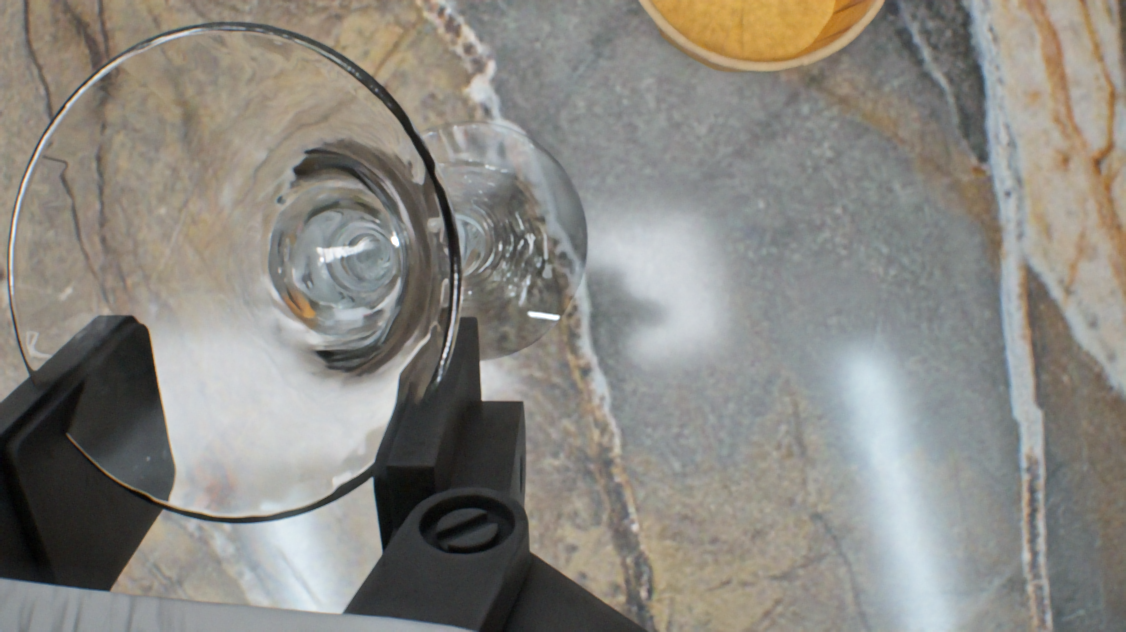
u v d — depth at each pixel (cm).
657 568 27.4
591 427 27.1
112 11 26.9
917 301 26.0
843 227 26.0
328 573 28.2
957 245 25.8
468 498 8.8
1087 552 26.3
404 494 9.0
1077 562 26.4
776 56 25.6
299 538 28.1
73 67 27.2
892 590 26.9
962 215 25.7
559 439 27.2
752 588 27.2
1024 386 26.0
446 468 9.6
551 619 7.9
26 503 9.4
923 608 26.9
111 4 26.9
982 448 26.3
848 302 26.2
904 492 26.6
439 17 26.2
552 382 27.0
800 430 26.6
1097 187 25.2
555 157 26.4
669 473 27.1
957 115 25.4
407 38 26.3
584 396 27.0
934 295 26.0
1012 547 26.5
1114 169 25.1
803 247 26.1
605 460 27.2
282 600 28.4
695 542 27.2
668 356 26.7
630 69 26.0
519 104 26.3
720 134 26.0
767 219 26.1
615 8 25.8
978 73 25.2
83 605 5.1
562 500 27.4
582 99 26.1
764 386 26.6
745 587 27.2
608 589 27.6
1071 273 25.6
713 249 26.3
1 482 9.2
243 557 28.4
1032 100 25.1
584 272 26.6
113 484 11.5
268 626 5.1
